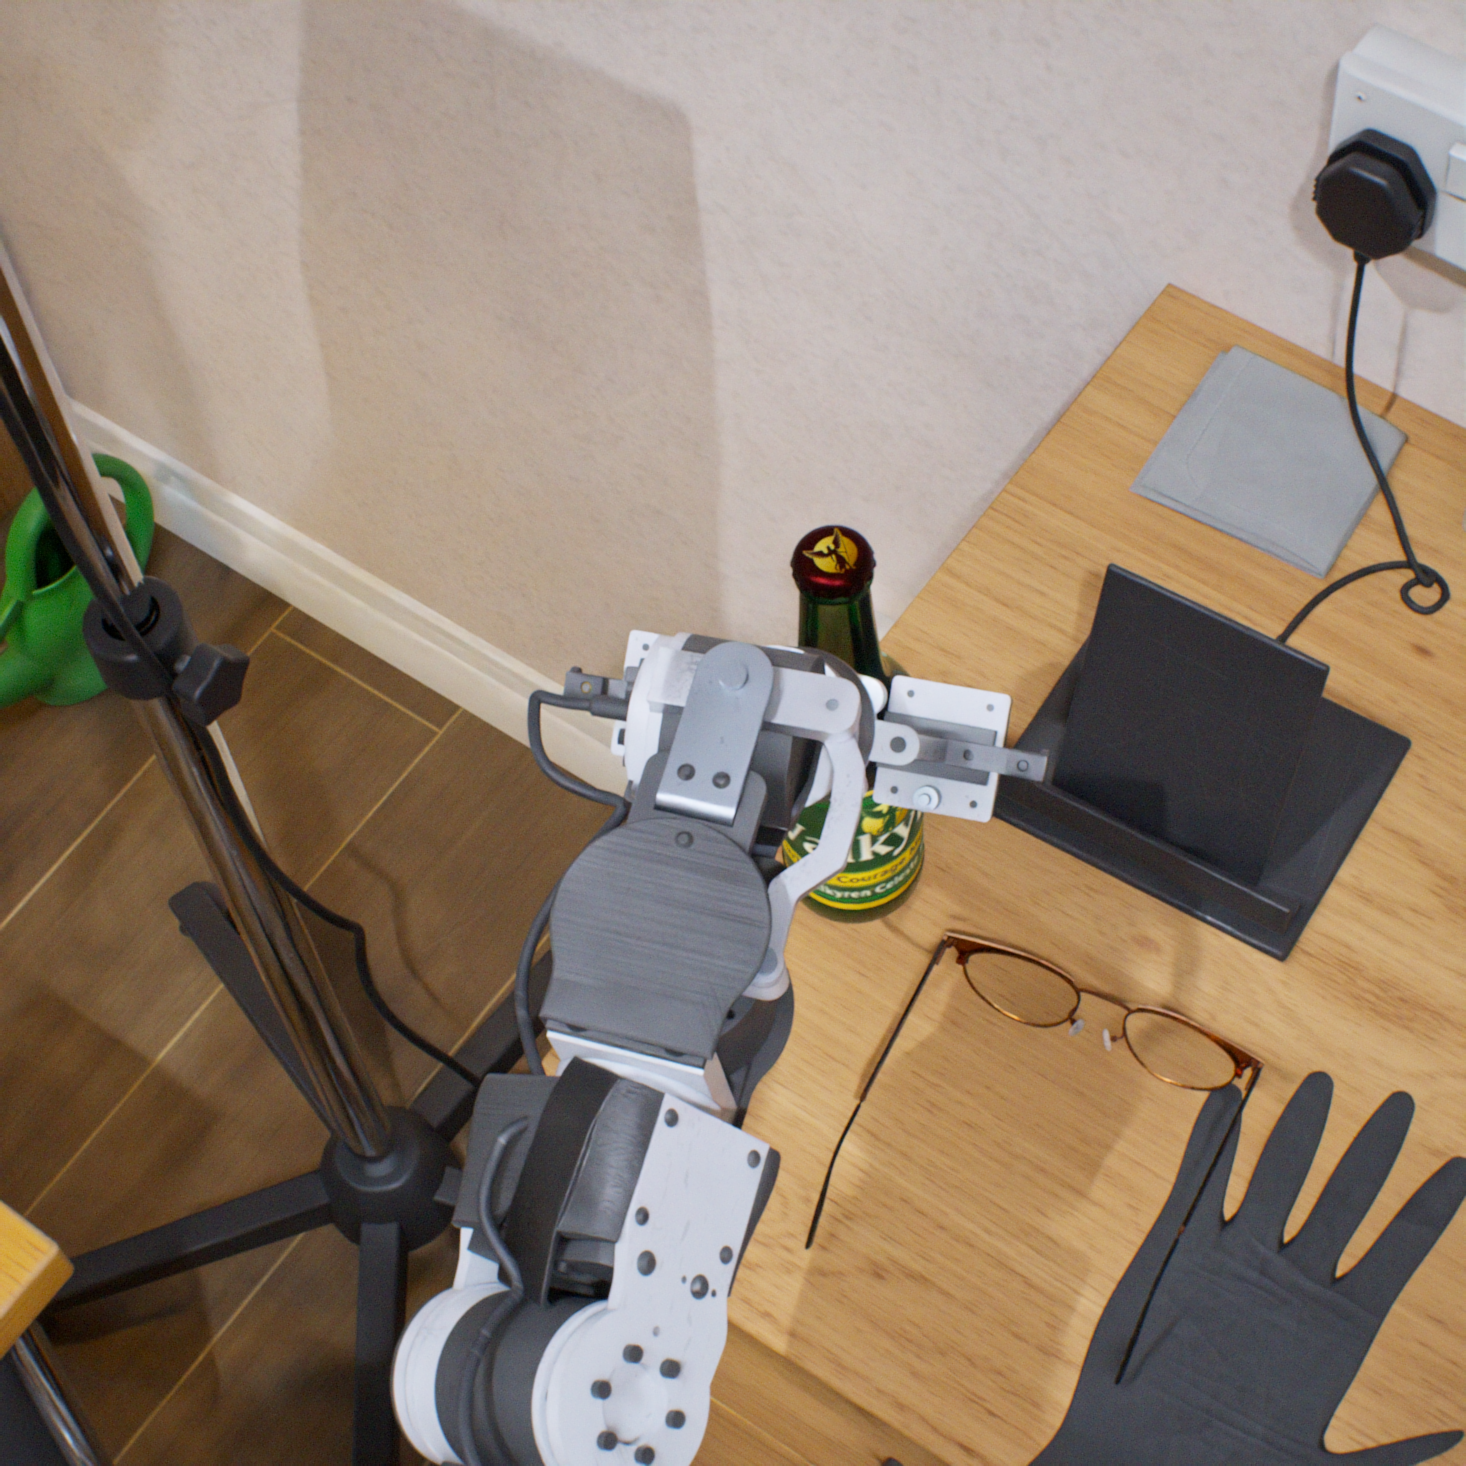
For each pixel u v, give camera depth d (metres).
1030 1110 1.121
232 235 1.949
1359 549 1.252
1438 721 1.202
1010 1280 1.084
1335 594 1.240
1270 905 1.131
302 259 1.909
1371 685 1.214
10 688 2.273
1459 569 1.243
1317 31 1.148
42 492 1.237
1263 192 1.249
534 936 0.867
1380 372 1.294
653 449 1.805
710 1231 0.805
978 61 1.304
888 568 1.732
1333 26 1.140
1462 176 1.106
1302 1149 1.102
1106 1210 1.096
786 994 0.892
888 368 1.559
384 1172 1.955
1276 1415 1.045
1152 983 1.147
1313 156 1.209
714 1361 0.803
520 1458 0.781
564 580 2.044
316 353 2.012
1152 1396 1.053
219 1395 2.020
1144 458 1.287
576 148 1.583
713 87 1.454
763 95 1.432
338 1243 2.078
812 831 1.106
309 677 2.348
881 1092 1.130
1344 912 1.157
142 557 2.377
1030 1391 1.059
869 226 1.464
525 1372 0.776
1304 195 1.233
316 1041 1.769
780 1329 1.080
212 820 1.527
